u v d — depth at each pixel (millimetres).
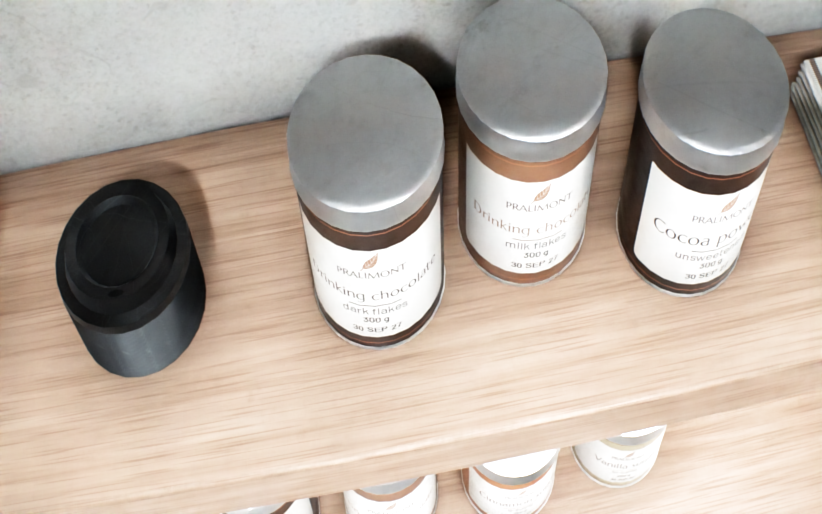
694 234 593
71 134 696
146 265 599
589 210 672
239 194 689
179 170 700
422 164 539
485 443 615
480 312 642
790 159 685
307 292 653
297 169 542
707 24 575
